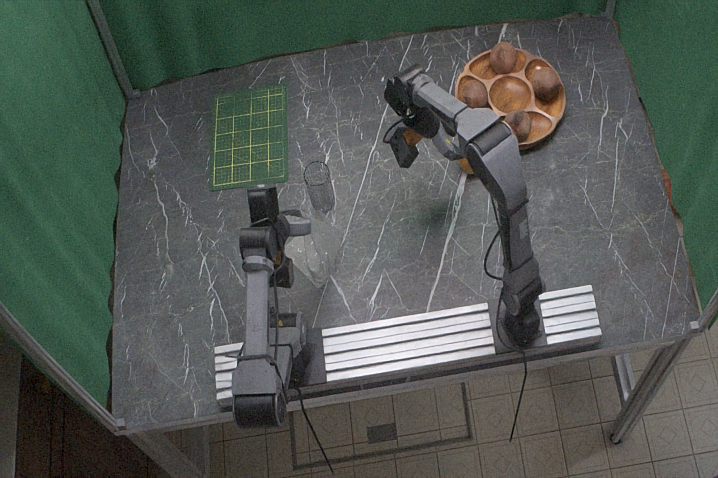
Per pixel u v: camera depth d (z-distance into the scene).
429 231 1.695
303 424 2.331
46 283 1.324
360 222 1.703
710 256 1.551
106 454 1.870
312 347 1.556
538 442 2.308
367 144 1.767
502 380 2.370
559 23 1.882
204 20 1.686
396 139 1.526
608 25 1.882
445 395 2.356
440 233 1.693
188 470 1.903
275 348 1.233
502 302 1.588
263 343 1.192
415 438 2.315
